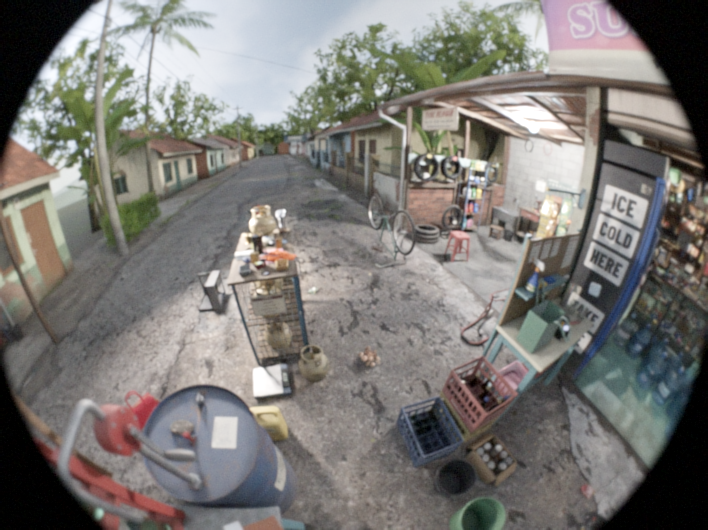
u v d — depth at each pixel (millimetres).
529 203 4799
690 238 808
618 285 1152
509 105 2702
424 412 1563
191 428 702
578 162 3229
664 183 625
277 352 2117
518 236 5227
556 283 1277
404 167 4521
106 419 269
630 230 1006
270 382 1834
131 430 305
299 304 1861
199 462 587
